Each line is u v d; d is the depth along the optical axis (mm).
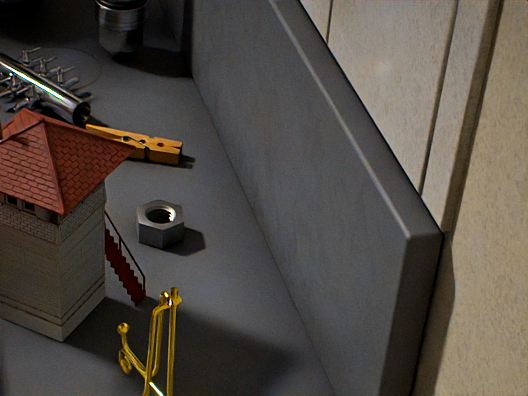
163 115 983
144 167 929
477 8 556
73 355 774
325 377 777
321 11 754
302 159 769
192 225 881
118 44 1021
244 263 854
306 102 748
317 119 733
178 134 965
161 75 1028
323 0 749
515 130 547
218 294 828
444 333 648
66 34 1065
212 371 773
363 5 687
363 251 685
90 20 1086
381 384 685
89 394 750
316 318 781
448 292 637
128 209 889
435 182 622
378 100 682
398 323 657
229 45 902
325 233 744
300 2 797
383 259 657
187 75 1031
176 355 781
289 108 782
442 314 648
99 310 807
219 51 931
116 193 902
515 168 551
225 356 784
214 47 944
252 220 891
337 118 700
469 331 618
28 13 1083
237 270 848
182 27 1038
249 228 884
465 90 577
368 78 693
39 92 966
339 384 753
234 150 924
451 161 601
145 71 1030
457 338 633
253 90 856
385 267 655
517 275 562
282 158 809
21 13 1078
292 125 780
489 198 579
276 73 800
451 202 613
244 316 814
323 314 766
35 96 963
